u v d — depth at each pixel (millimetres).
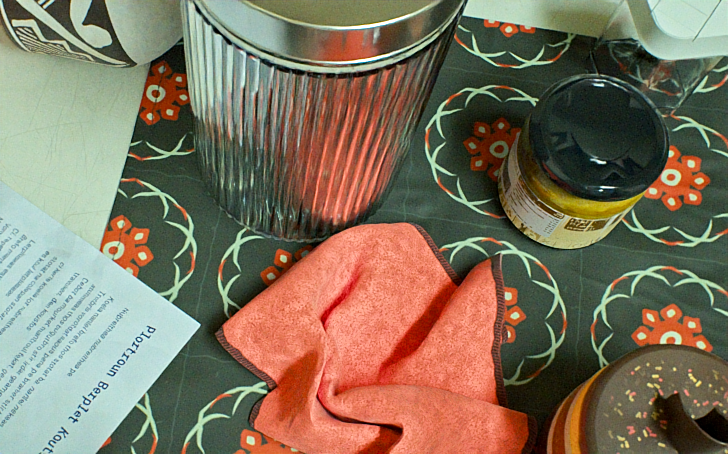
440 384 484
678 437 409
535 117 476
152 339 495
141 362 490
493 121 559
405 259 507
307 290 473
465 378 490
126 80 554
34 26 509
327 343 477
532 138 473
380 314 493
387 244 505
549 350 509
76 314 497
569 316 517
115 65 521
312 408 448
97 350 491
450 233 530
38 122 539
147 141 538
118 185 528
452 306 489
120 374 487
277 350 478
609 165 468
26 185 524
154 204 524
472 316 487
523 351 508
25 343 490
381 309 492
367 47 346
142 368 489
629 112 480
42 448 470
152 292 504
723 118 569
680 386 427
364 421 456
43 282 503
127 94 550
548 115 475
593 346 512
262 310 474
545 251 530
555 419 468
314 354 466
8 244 510
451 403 460
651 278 529
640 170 467
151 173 531
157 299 503
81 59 525
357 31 336
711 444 391
